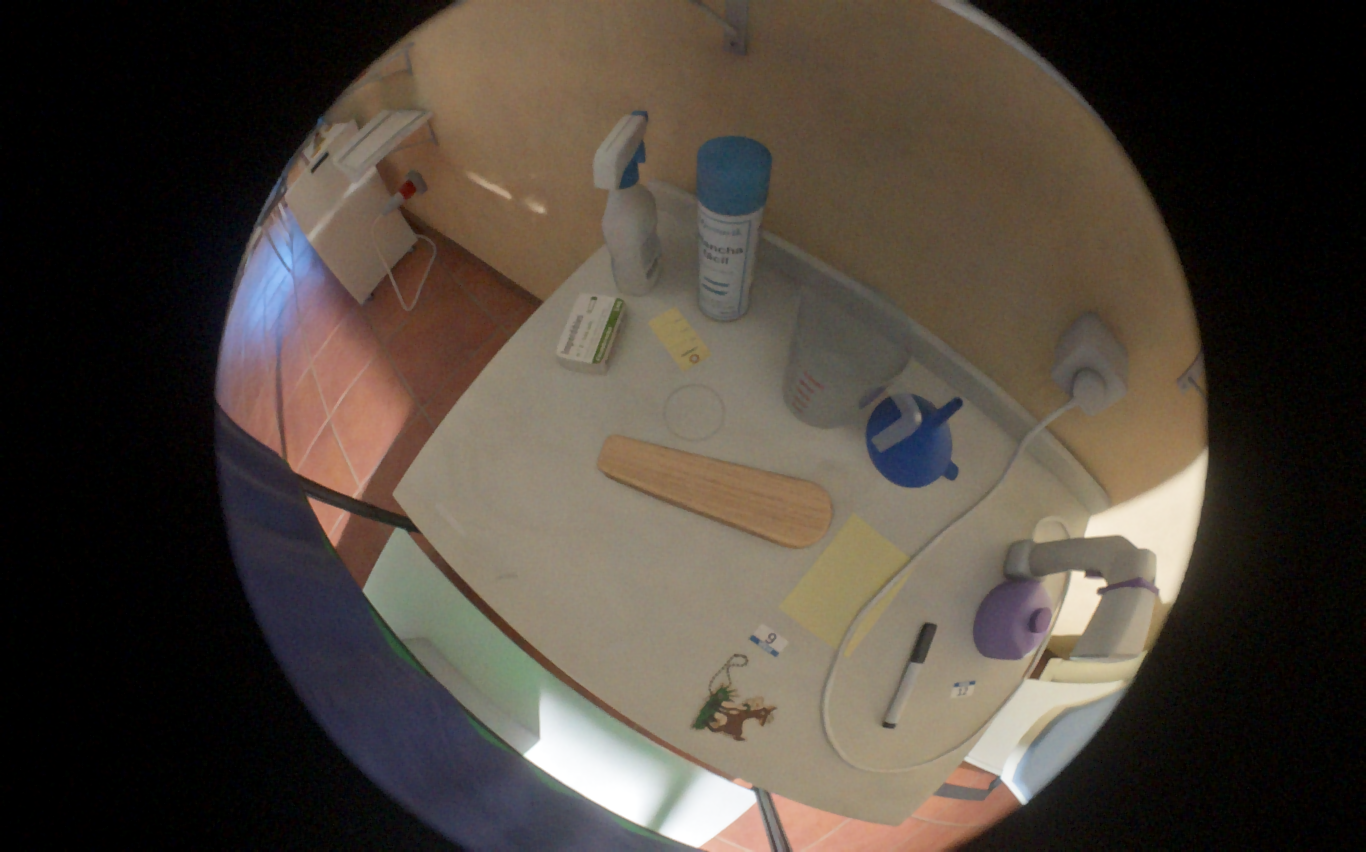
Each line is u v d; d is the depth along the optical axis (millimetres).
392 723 285
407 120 689
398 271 1642
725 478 464
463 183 1007
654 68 396
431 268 1636
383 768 187
